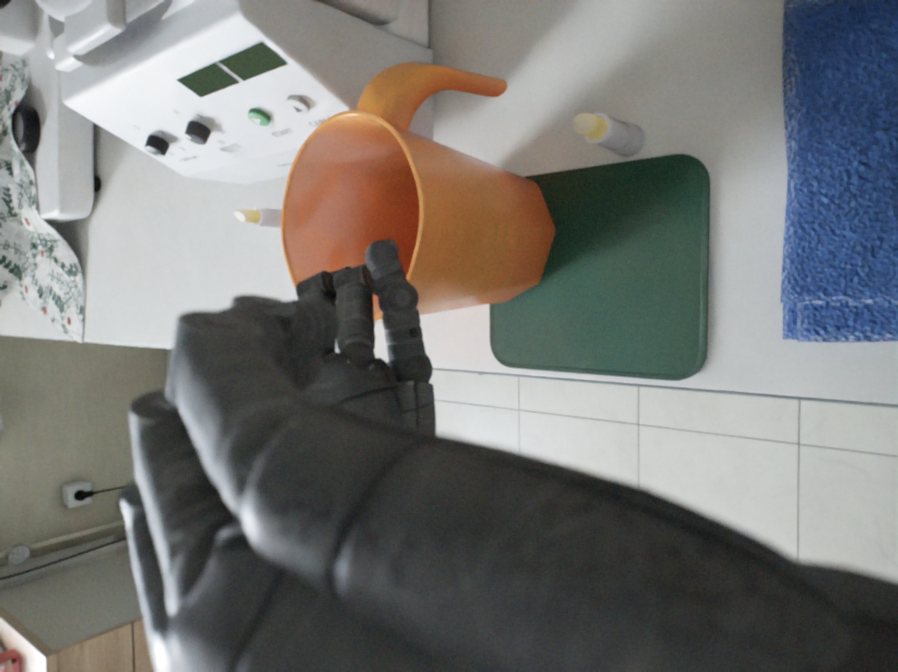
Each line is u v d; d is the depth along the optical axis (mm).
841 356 345
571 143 438
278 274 656
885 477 1104
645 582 50
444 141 508
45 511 2209
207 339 87
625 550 52
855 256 326
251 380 76
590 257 431
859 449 1125
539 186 453
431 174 344
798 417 1182
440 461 60
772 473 1216
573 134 437
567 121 439
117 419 2374
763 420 1220
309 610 61
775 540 1220
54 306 1029
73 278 961
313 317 117
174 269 788
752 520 1243
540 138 453
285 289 650
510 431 1591
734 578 50
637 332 413
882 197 319
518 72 461
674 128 393
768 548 54
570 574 51
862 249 324
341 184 426
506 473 58
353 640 58
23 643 1673
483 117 483
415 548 55
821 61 328
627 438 1396
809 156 336
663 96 397
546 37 446
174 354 91
